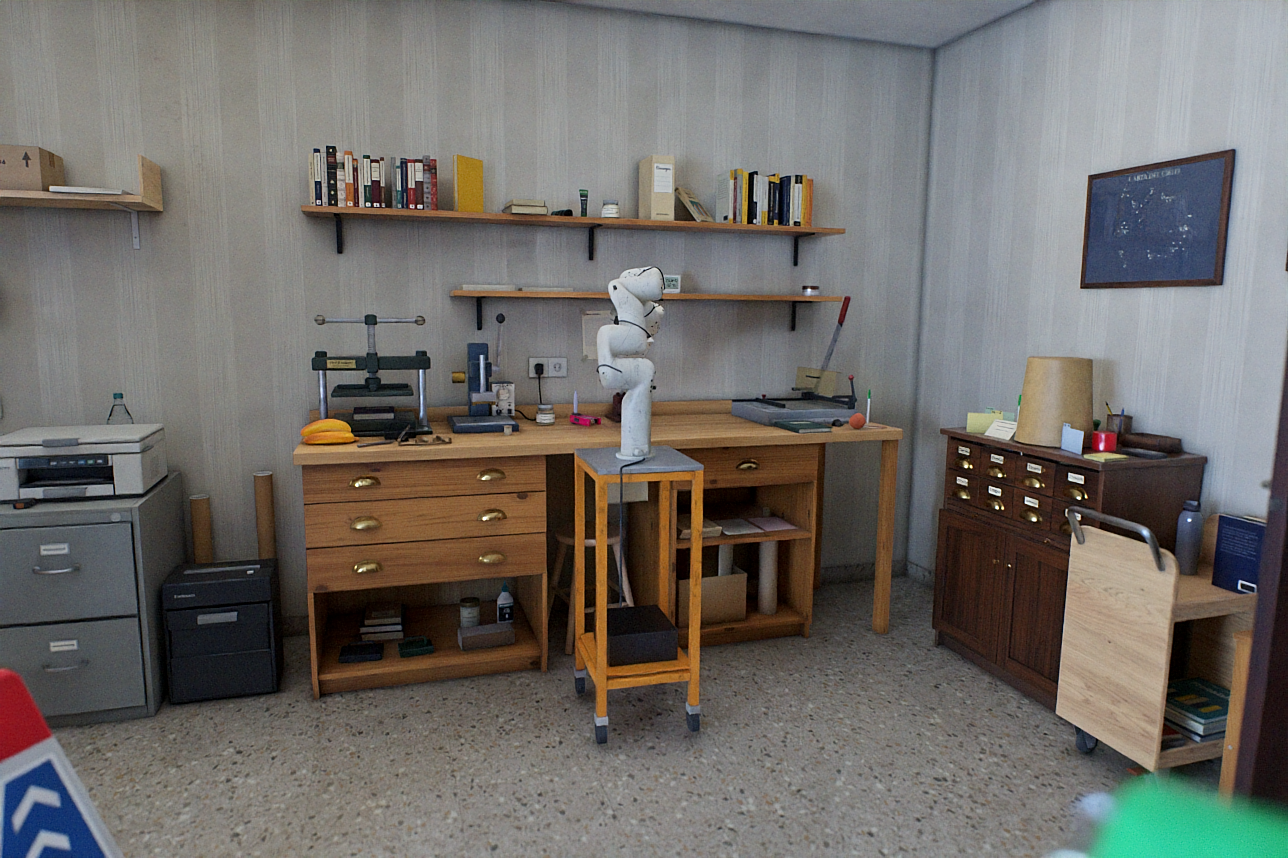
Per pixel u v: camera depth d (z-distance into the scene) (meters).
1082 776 2.427
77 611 2.601
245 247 3.166
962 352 3.815
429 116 3.298
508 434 3.089
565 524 3.488
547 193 3.479
